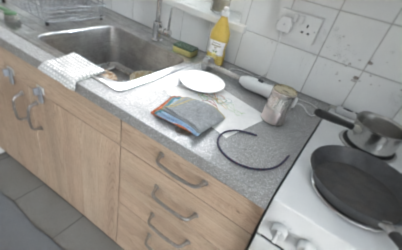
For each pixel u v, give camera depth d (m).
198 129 0.721
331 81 1.018
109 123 0.898
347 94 1.007
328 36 0.966
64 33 1.125
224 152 0.700
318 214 0.600
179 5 1.205
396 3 0.841
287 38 1.040
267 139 0.786
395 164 0.814
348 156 0.747
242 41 1.141
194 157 0.682
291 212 0.599
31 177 1.628
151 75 0.965
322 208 0.617
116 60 1.369
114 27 1.291
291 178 0.676
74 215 1.482
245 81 0.995
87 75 0.862
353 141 0.838
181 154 0.705
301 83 1.078
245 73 1.150
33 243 1.329
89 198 1.217
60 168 1.255
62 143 1.142
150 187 0.918
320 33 0.975
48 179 1.385
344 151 0.746
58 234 1.389
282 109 0.816
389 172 0.709
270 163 0.701
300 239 0.616
